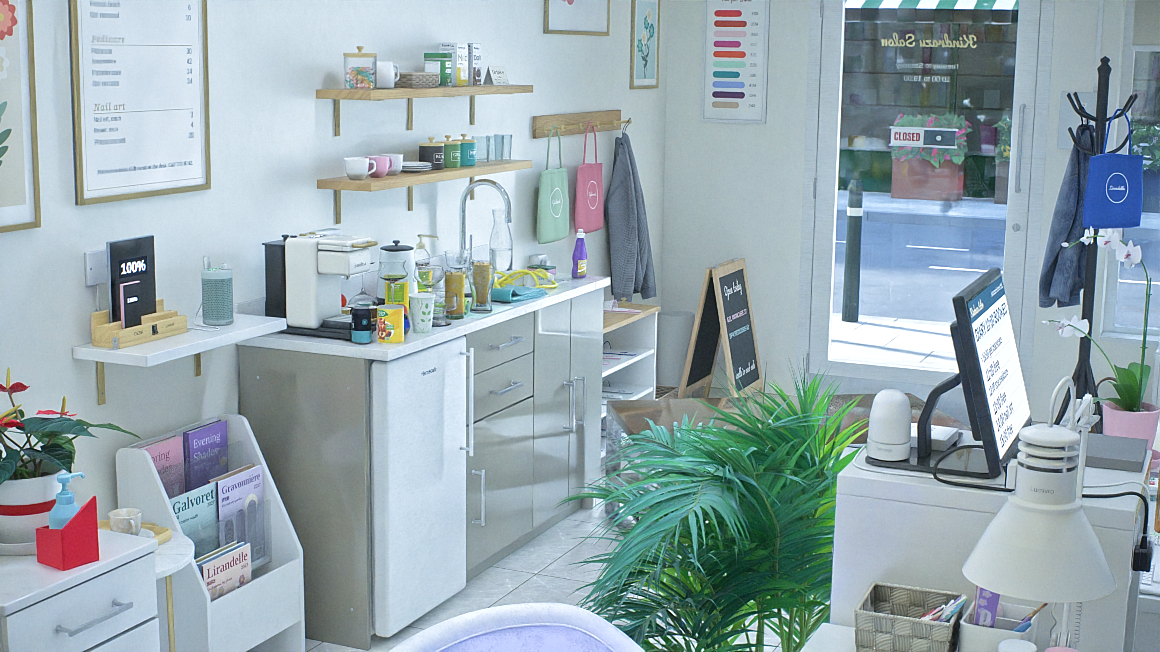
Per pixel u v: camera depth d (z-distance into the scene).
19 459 3.013
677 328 7.456
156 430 4.178
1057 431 1.837
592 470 5.773
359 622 4.451
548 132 6.283
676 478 3.016
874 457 2.613
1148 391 6.829
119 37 3.886
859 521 2.562
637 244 6.920
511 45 5.948
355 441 4.356
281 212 4.634
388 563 4.409
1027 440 1.840
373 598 4.459
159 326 3.951
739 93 7.368
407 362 4.408
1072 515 1.833
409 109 5.267
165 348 3.838
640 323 6.758
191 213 4.238
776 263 7.441
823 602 3.230
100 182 3.870
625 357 6.552
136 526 3.667
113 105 3.889
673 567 2.927
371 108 5.052
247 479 4.247
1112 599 2.412
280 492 4.492
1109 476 2.570
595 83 6.725
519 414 5.142
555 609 2.619
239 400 4.519
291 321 4.459
